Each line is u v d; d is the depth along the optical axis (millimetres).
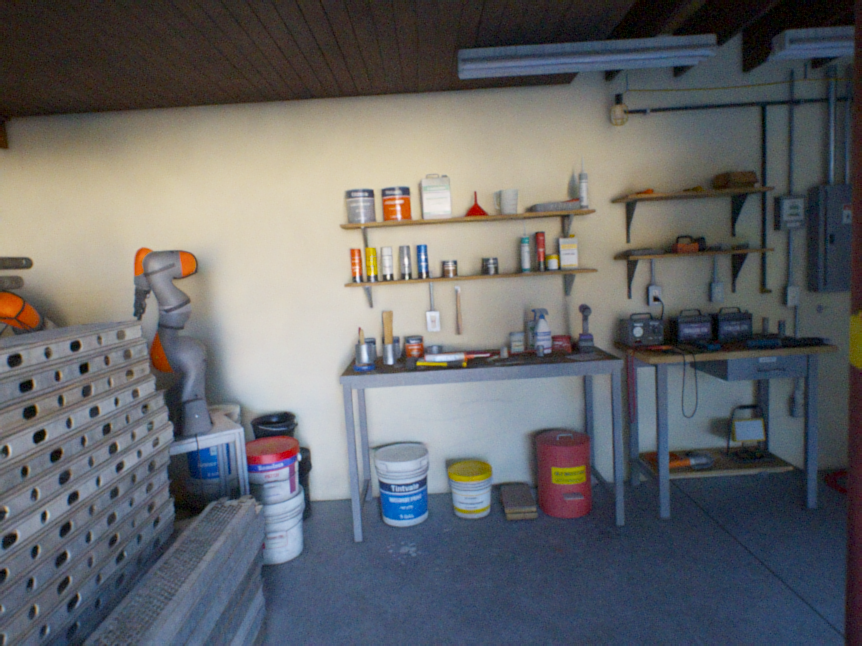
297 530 2928
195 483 3082
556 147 3407
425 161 3409
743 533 2886
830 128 3351
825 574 2491
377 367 3133
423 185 3277
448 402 3563
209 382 3538
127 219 3431
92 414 1850
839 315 3525
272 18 2260
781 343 2989
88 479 1680
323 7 2209
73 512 1606
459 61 2702
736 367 3015
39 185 3406
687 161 3421
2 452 1481
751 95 3385
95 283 3469
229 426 2722
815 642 2075
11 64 2567
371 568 2767
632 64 2802
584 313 3106
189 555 1845
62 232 3436
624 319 3423
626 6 2349
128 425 1919
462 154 3407
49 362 1540
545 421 3580
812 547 2716
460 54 2700
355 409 3563
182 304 2612
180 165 3401
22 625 1389
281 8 2178
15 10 2068
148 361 2082
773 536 2839
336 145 3396
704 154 3418
